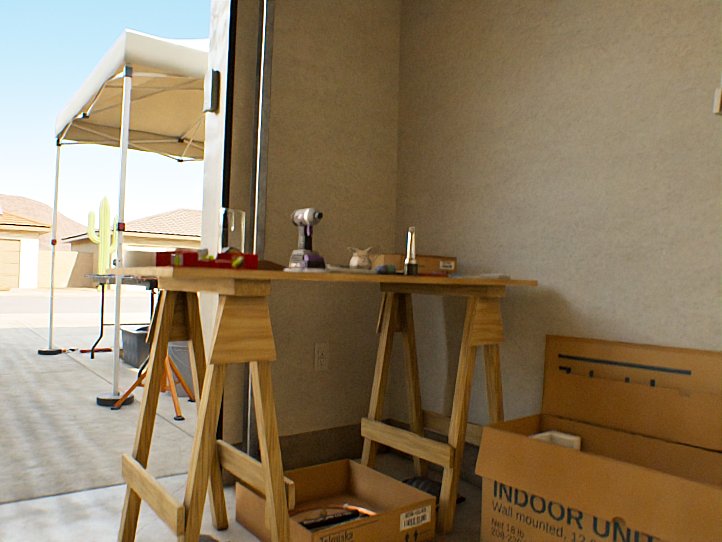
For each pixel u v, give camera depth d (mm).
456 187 2262
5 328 7254
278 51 2184
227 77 2052
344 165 2378
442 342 2295
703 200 1524
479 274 2154
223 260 1308
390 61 2533
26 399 3280
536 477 1449
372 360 2472
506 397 2033
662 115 1620
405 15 2540
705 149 1523
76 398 3370
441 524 1709
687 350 1524
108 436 2608
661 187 1618
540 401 1920
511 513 1537
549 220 1917
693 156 1548
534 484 1448
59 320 8763
